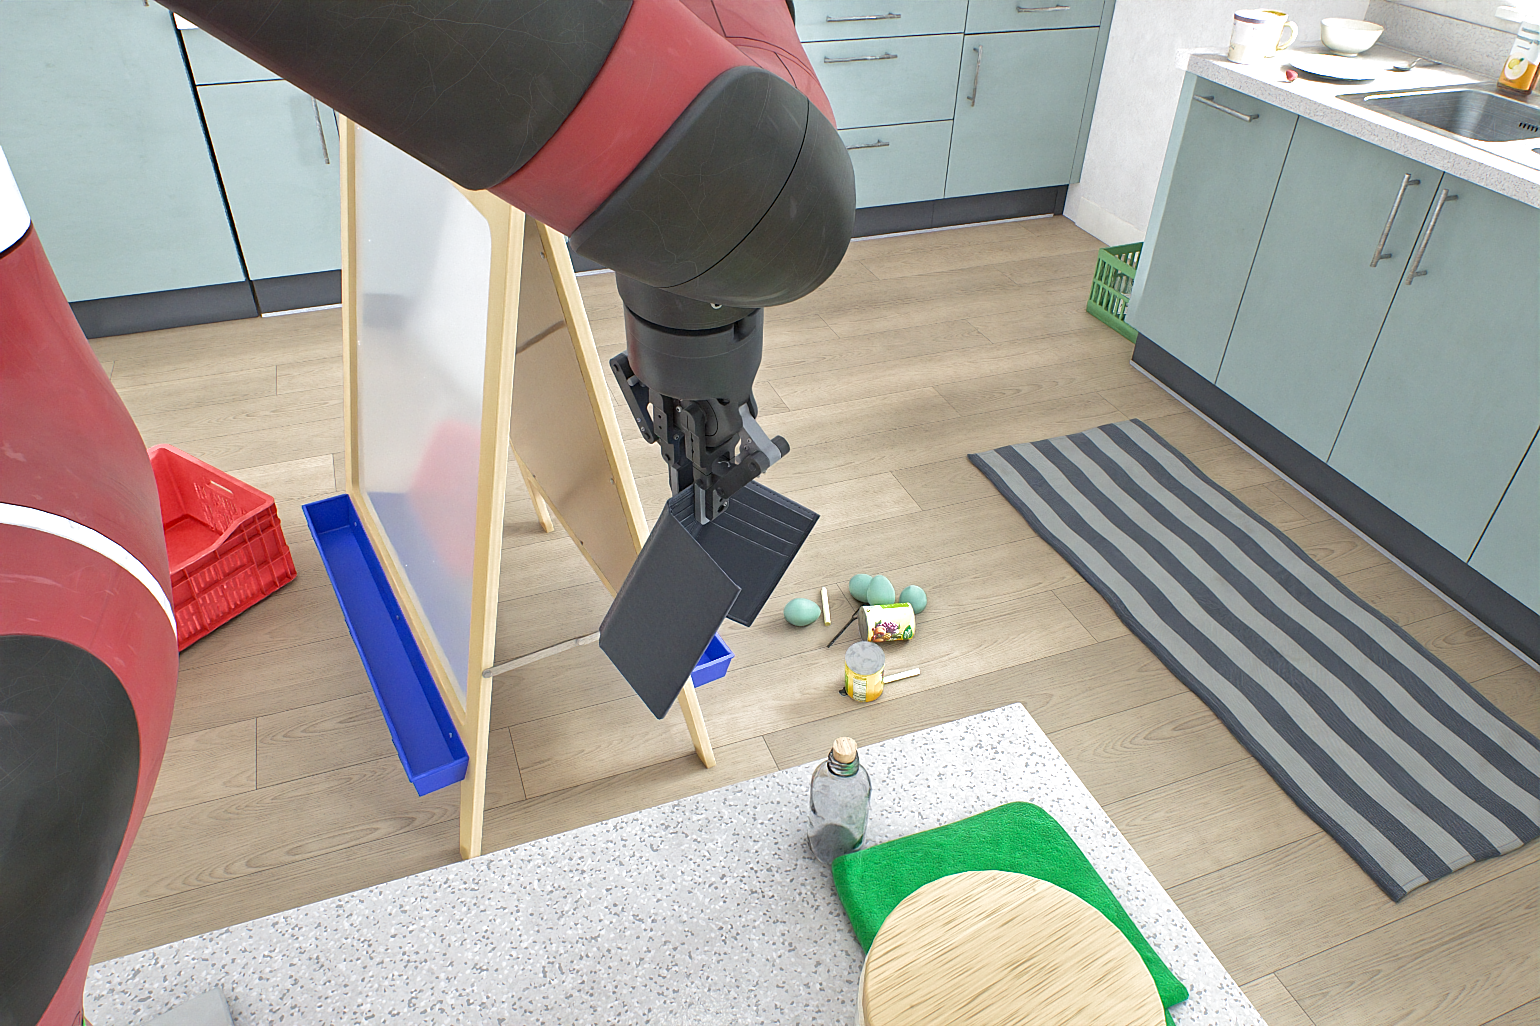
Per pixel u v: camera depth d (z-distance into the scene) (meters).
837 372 3.129
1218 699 2.081
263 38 0.259
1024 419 2.940
